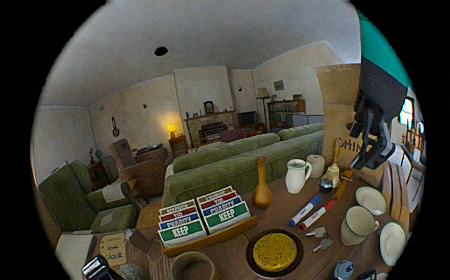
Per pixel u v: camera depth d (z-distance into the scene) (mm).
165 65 2061
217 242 224
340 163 351
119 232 235
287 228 229
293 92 2482
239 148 561
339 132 329
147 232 255
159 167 1530
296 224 231
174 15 644
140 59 1378
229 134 2056
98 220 555
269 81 3059
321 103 1908
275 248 162
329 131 372
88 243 126
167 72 2493
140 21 484
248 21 1005
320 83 313
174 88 2900
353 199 219
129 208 780
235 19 956
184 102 2886
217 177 432
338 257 110
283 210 284
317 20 572
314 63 1596
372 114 66
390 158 1008
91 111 1890
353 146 281
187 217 245
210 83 2980
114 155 1294
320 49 1267
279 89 2834
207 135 3196
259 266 148
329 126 365
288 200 313
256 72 3380
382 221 92
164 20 673
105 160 2179
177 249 188
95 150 2223
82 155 1574
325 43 1087
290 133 680
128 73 1637
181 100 2839
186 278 145
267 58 2543
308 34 1060
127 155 1610
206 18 870
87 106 1674
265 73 3053
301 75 2050
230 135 2060
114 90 1999
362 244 95
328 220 204
